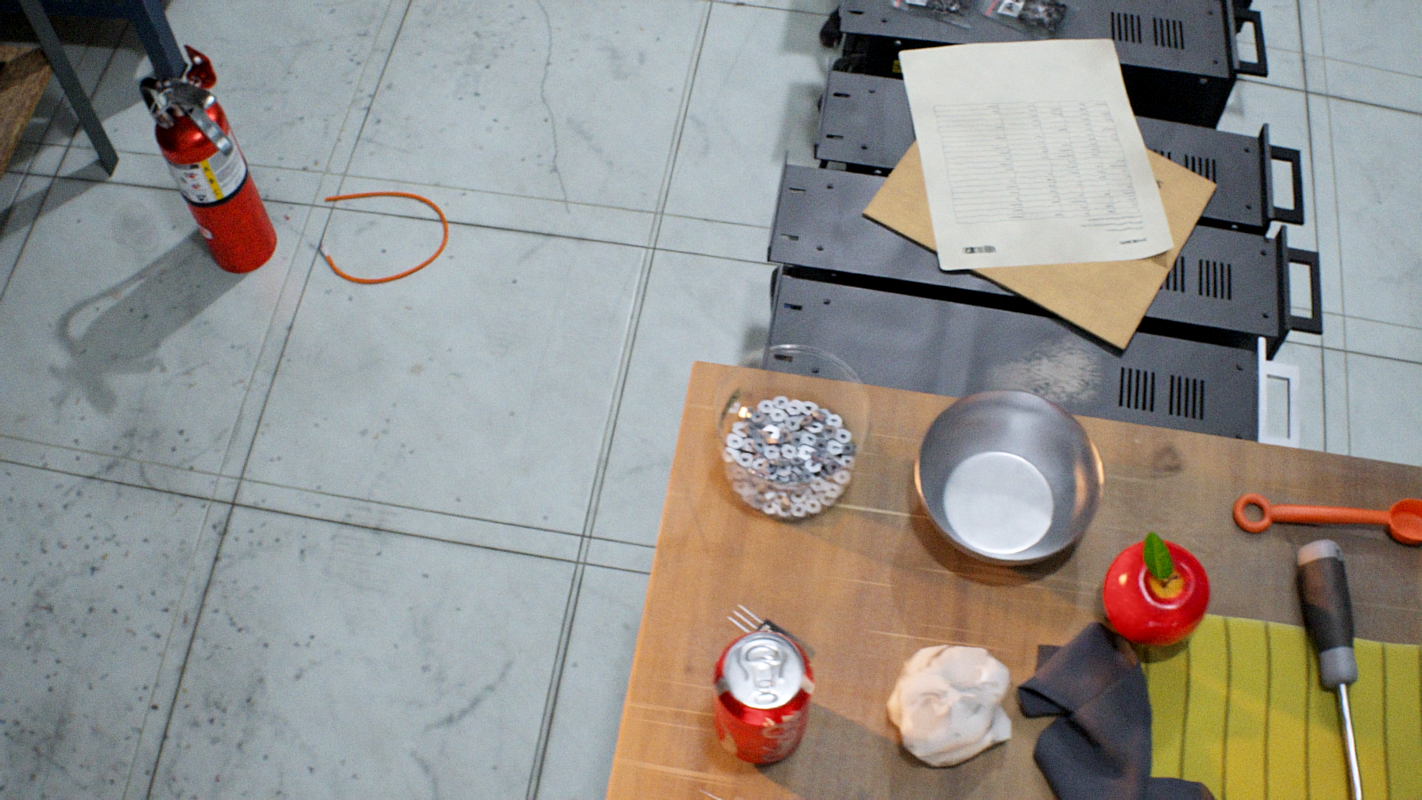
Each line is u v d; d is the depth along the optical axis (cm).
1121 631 101.9
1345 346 214.5
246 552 198.0
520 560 198.0
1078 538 109.1
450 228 222.6
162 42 227.5
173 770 183.4
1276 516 108.8
